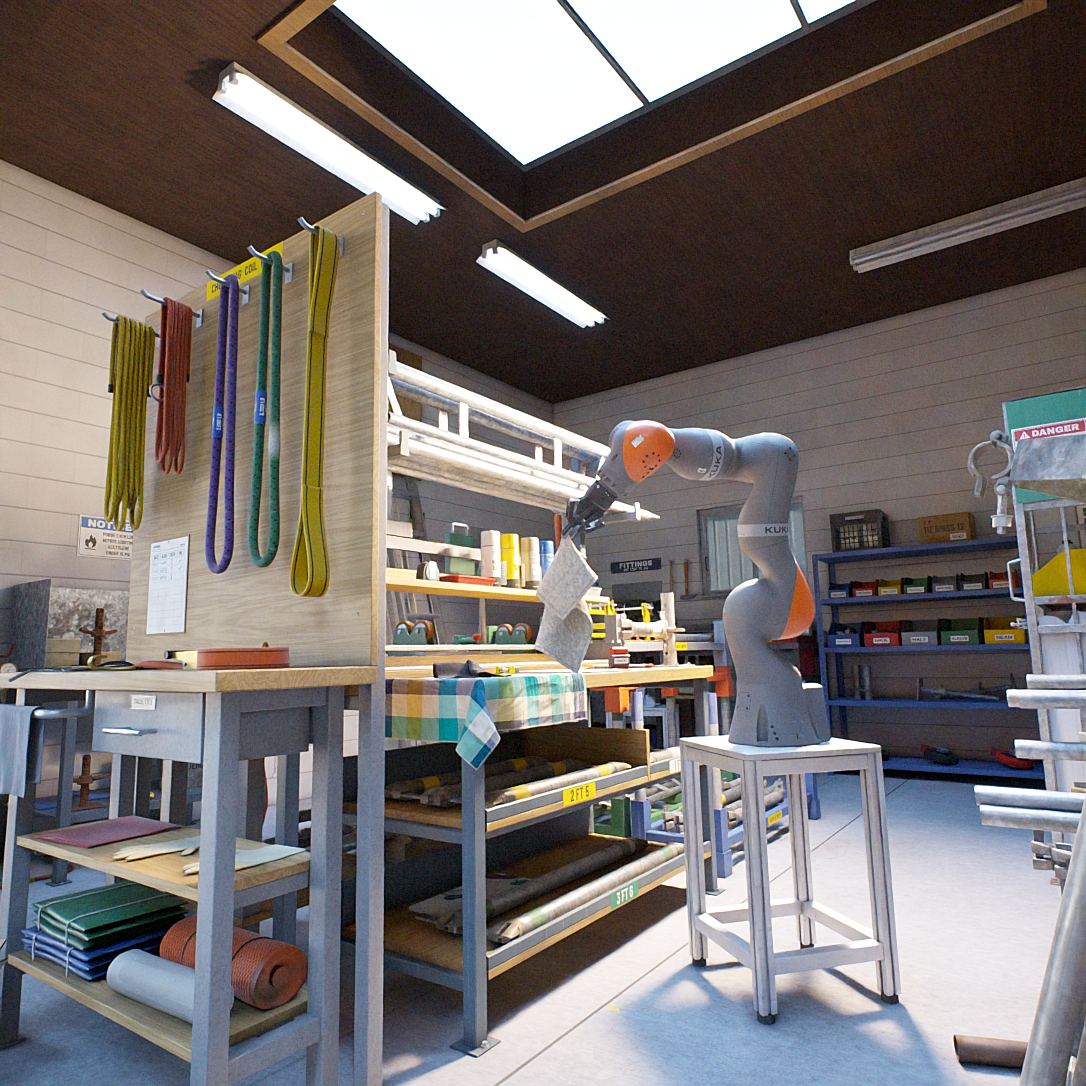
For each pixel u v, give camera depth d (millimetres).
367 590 1560
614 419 6993
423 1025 1769
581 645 1973
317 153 3580
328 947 1458
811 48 3381
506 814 1811
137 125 3460
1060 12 2951
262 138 3564
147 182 3872
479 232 4395
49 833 1759
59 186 3882
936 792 4455
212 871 1293
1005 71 3248
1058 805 1808
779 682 1989
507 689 1818
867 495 5609
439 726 1789
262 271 1814
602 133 4025
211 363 2020
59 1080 1569
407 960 1824
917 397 5476
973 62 3194
